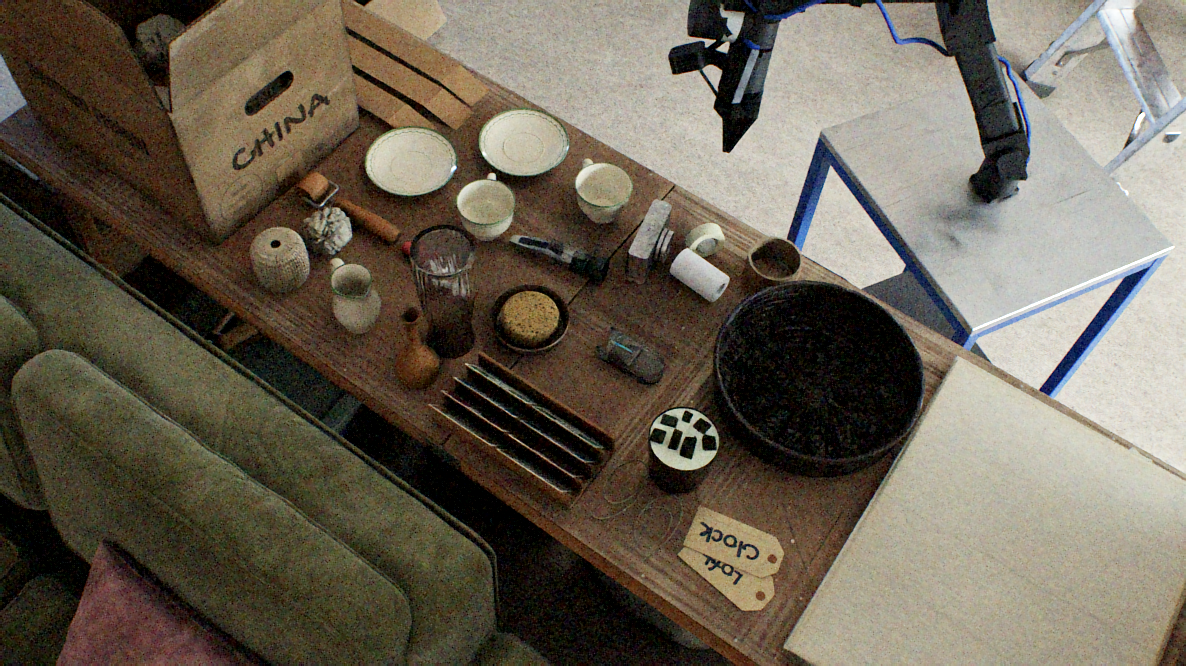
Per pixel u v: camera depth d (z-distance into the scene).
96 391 1.372
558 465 1.408
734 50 1.469
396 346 1.553
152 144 1.496
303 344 1.547
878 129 1.779
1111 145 2.846
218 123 1.482
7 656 1.594
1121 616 1.372
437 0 3.007
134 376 1.440
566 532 1.423
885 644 1.338
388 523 1.348
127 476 1.322
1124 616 1.372
